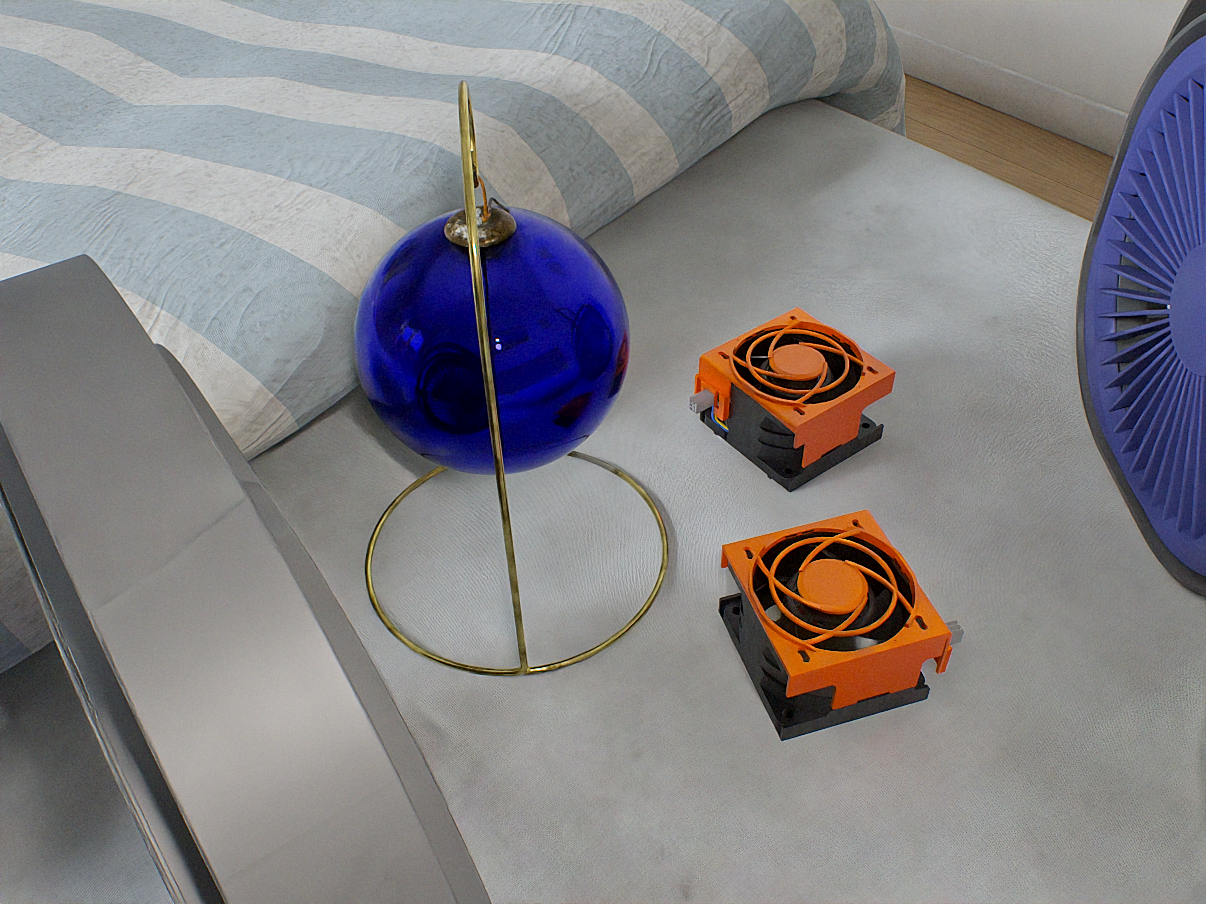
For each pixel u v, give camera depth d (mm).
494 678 414
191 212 472
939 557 454
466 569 454
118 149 527
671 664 417
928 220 644
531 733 396
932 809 370
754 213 659
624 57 599
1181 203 421
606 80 588
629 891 352
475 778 383
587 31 607
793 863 357
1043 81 1742
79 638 179
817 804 373
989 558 453
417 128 510
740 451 501
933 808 371
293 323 438
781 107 754
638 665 417
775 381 489
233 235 459
